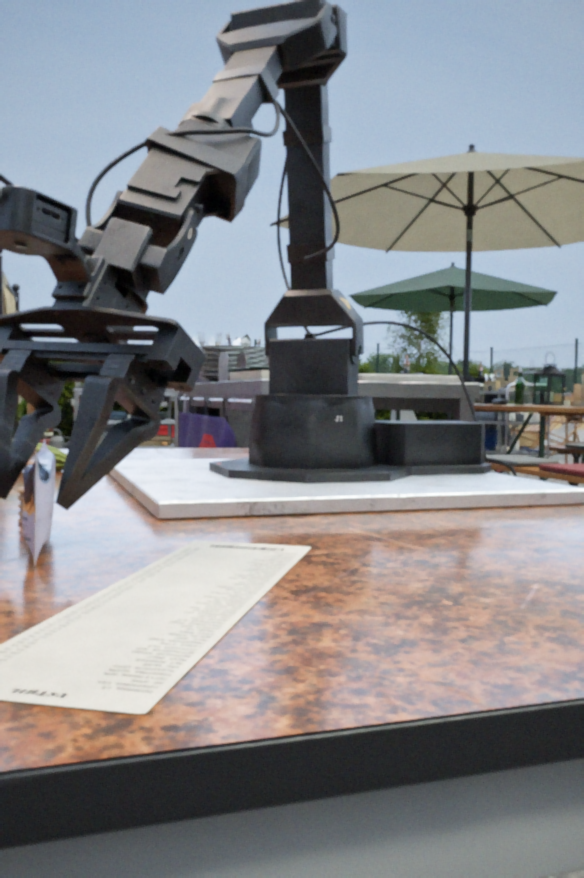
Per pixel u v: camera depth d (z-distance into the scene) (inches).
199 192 21.97
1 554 18.53
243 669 10.97
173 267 20.91
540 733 9.93
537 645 12.21
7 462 19.38
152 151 22.28
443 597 15.07
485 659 11.52
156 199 21.22
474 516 25.45
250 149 22.82
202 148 22.42
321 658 11.47
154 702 9.69
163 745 8.56
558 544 20.73
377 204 245.83
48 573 16.64
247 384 82.06
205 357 19.28
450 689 10.32
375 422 34.51
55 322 19.95
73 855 8.60
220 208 23.37
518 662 11.41
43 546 19.56
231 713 9.45
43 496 17.52
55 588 15.37
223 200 23.37
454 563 18.18
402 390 81.05
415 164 199.68
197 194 21.85
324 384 32.34
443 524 23.76
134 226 19.99
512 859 10.39
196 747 8.59
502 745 9.77
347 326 34.67
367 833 9.70
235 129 22.88
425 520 24.49
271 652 11.71
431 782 9.55
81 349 19.30
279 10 28.27
